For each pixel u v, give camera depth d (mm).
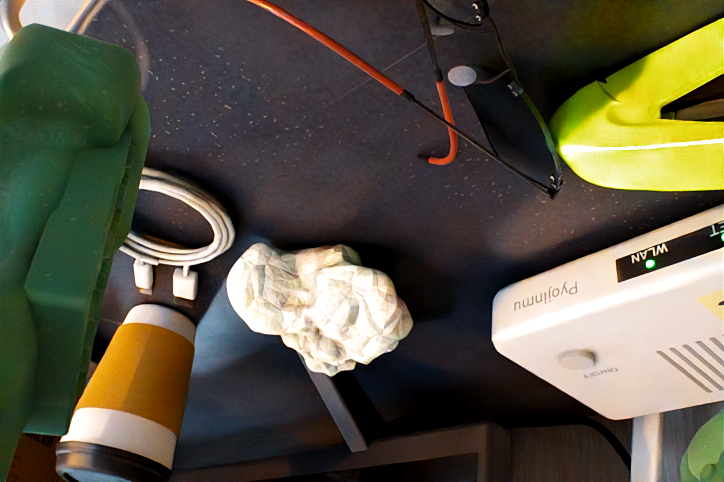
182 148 260
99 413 333
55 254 56
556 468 473
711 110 169
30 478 481
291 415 525
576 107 199
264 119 240
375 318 278
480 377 408
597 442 460
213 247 299
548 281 281
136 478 324
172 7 202
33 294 52
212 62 220
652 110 178
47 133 67
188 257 312
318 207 281
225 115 241
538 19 187
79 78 67
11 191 61
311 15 198
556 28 189
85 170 66
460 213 270
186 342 379
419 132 234
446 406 442
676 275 234
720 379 292
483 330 354
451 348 379
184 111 242
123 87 71
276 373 452
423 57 205
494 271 303
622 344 276
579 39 191
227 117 242
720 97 176
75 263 56
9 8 349
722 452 96
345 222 287
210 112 241
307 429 551
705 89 171
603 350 283
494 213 267
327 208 281
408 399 458
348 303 277
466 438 326
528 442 502
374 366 417
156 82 231
